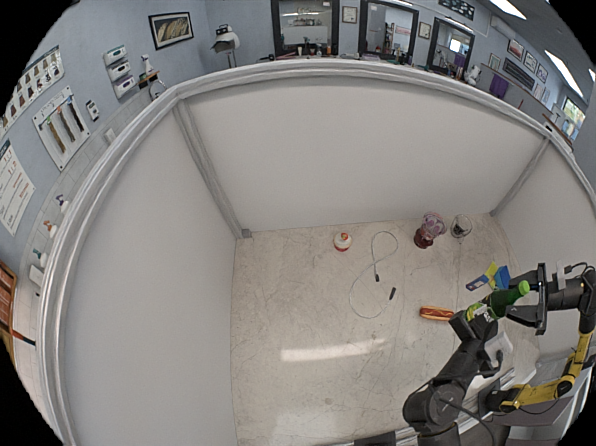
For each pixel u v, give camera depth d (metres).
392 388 0.470
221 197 0.580
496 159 0.531
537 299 0.495
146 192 0.276
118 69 0.699
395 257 0.725
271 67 0.301
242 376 0.504
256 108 0.398
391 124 0.453
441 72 2.748
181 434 0.189
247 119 0.418
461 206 0.773
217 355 0.458
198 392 0.311
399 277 0.681
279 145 0.490
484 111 0.381
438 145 0.503
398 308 0.619
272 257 0.738
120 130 0.978
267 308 0.634
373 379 0.494
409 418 0.169
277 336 0.582
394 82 0.357
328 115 0.431
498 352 0.155
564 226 0.358
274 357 0.544
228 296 0.627
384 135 0.482
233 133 0.443
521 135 0.416
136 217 0.250
